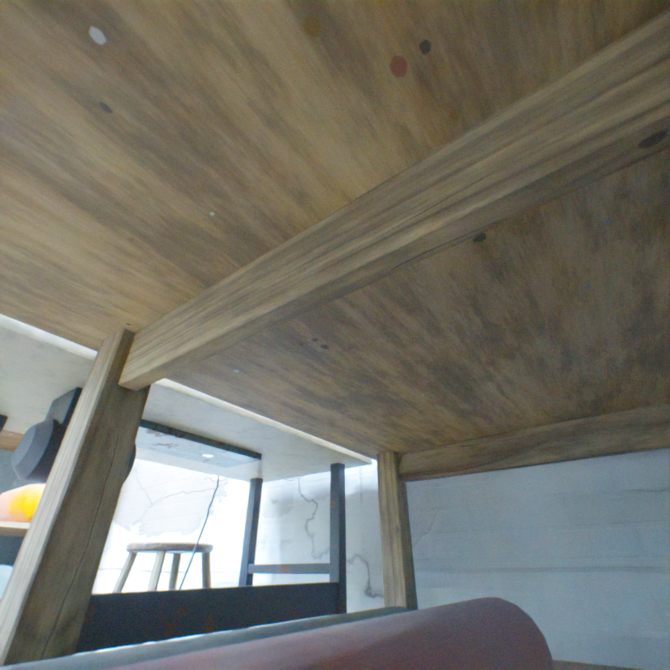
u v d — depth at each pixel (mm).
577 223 408
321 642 259
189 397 807
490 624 447
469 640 376
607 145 236
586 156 242
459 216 284
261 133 322
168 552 1428
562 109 267
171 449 1088
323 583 1072
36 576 407
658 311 549
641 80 238
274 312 389
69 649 410
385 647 285
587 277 484
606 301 528
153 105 302
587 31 261
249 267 452
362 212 360
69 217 398
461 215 283
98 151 335
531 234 421
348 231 360
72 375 713
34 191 371
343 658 248
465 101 300
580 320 568
